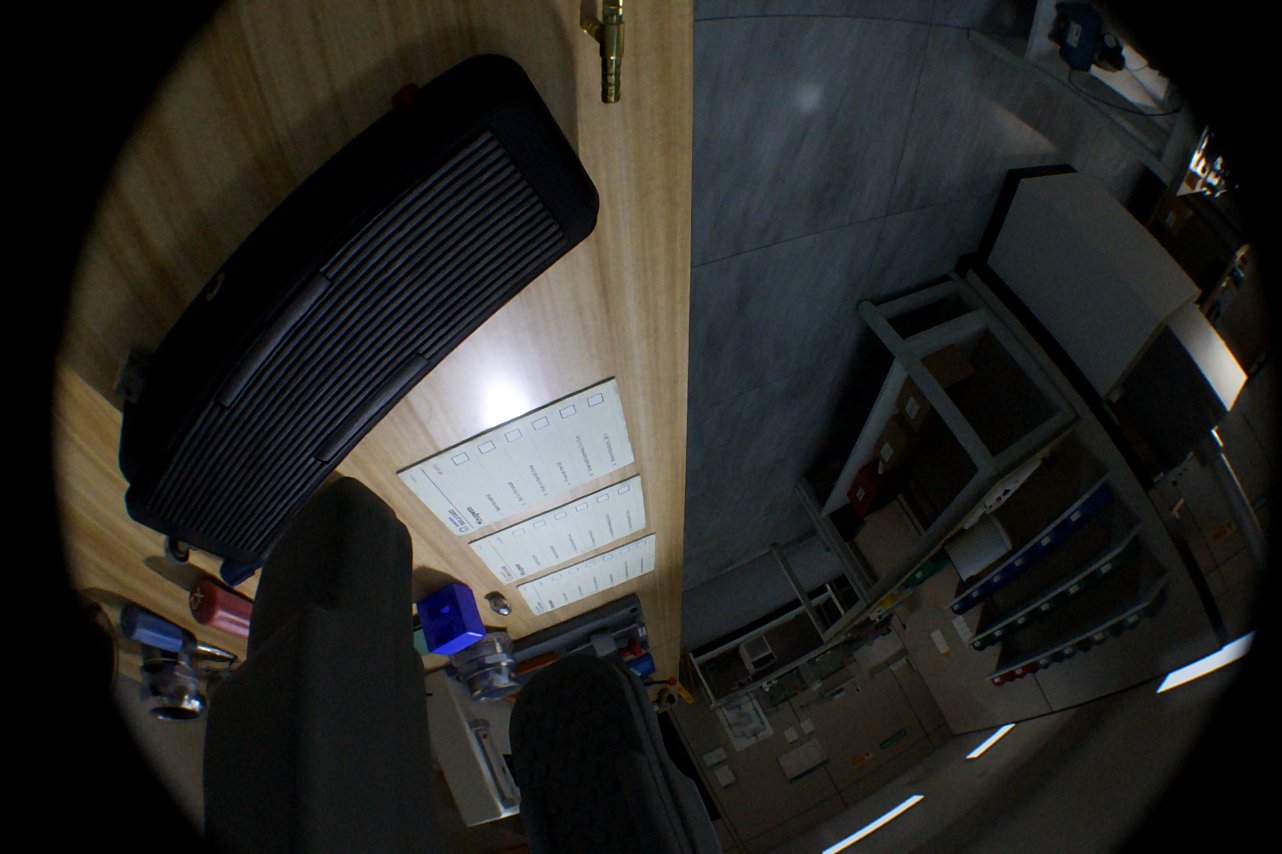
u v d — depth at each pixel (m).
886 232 1.840
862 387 2.760
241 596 0.337
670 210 0.263
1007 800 2.917
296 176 0.160
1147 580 1.547
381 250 0.158
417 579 0.437
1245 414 2.366
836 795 5.977
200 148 0.124
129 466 0.159
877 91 1.298
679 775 0.082
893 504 3.512
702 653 7.114
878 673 6.745
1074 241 1.635
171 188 0.126
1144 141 2.031
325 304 0.158
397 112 0.155
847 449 3.362
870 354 2.518
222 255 0.163
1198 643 1.297
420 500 0.355
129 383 0.147
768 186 1.461
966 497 1.899
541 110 0.161
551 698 0.097
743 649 6.594
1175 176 0.783
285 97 0.133
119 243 0.123
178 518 0.167
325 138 0.155
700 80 1.106
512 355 0.294
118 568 0.236
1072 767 2.688
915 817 4.036
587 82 0.190
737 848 5.654
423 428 0.304
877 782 6.022
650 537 0.571
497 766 0.632
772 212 1.550
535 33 0.163
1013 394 2.181
